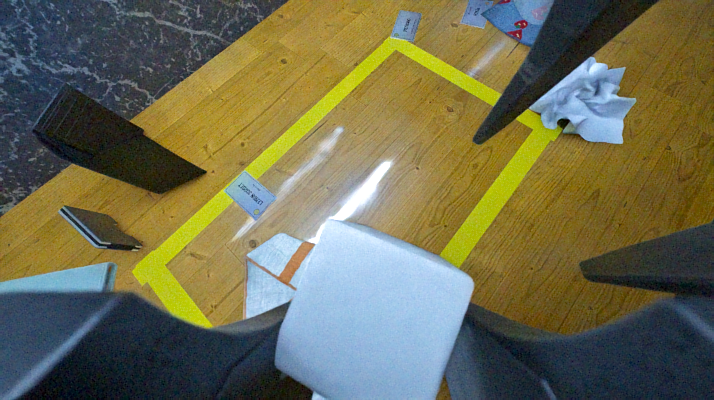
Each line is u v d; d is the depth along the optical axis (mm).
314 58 443
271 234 340
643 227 317
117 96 385
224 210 355
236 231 344
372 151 374
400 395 58
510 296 299
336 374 62
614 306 290
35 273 339
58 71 323
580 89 360
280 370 69
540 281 303
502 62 417
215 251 336
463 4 468
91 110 334
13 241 357
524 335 55
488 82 405
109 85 370
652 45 412
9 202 368
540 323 288
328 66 435
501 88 400
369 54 439
